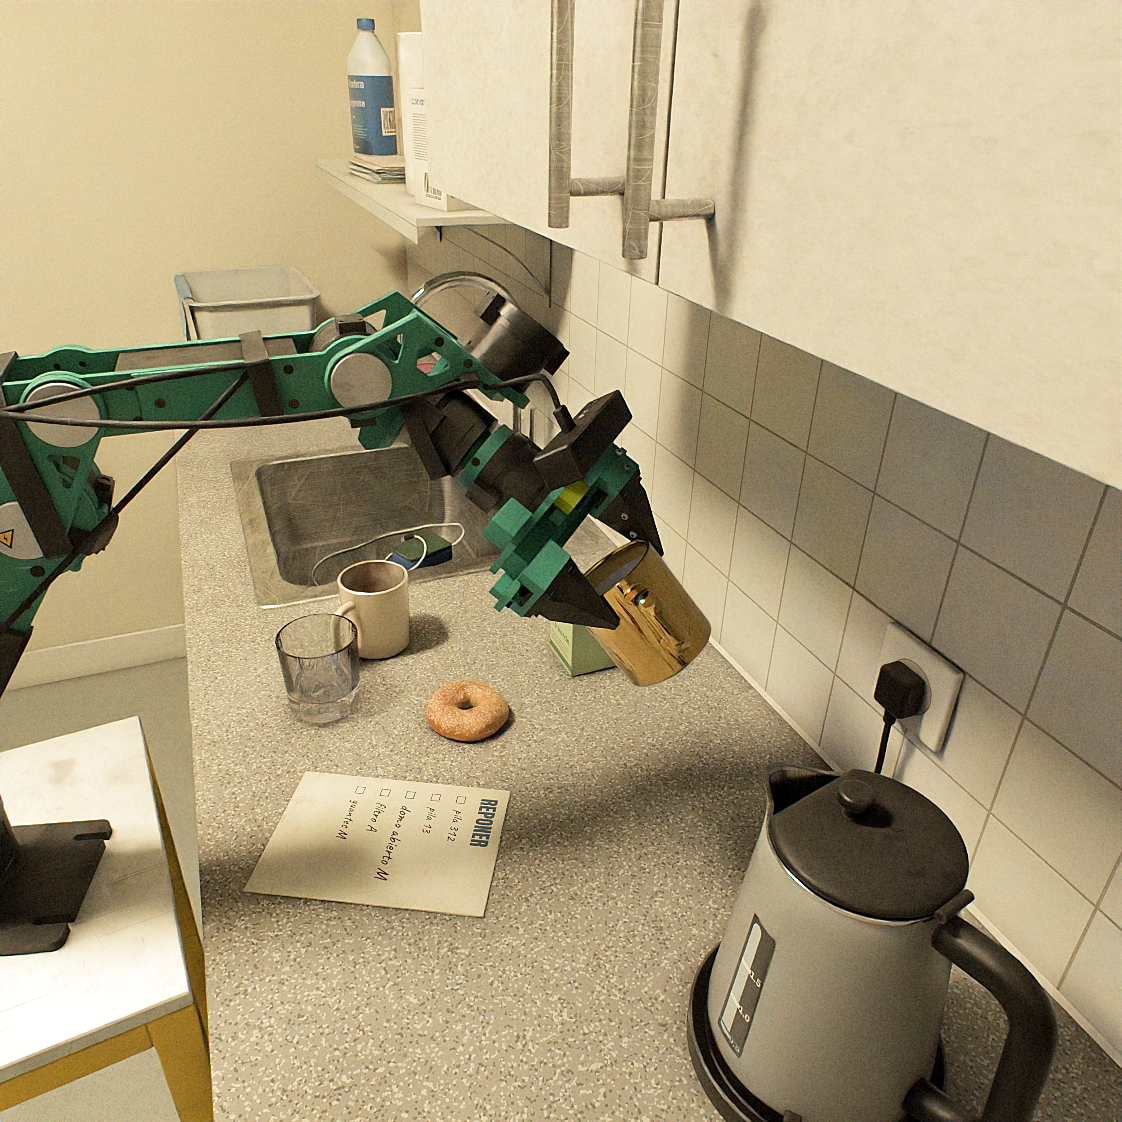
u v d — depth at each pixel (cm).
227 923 72.0
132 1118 144.2
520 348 63.2
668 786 86.9
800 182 34.3
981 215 26.8
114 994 64.2
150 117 194.3
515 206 63.7
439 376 61.0
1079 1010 65.9
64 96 186.9
